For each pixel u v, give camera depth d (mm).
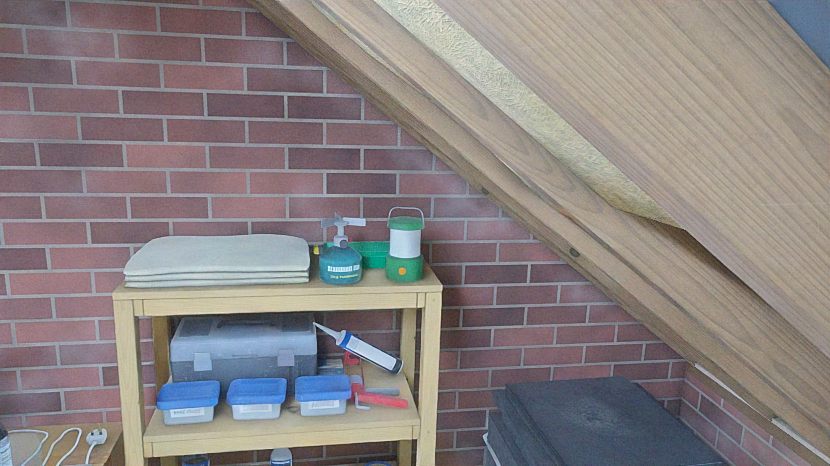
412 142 1945
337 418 1711
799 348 867
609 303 2194
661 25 317
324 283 1624
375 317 2057
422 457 1751
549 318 2167
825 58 337
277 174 1897
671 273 806
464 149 1134
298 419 1700
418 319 2085
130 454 1603
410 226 1618
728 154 340
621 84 320
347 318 2041
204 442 1632
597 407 1900
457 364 2147
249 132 1856
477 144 1136
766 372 867
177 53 1774
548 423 1799
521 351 2178
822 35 321
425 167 1970
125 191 1835
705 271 814
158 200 1856
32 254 1831
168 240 1787
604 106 321
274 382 1749
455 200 2012
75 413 1960
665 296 848
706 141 336
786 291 366
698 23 320
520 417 1908
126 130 1797
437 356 1688
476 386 2179
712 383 2160
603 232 777
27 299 1858
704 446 1713
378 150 1933
